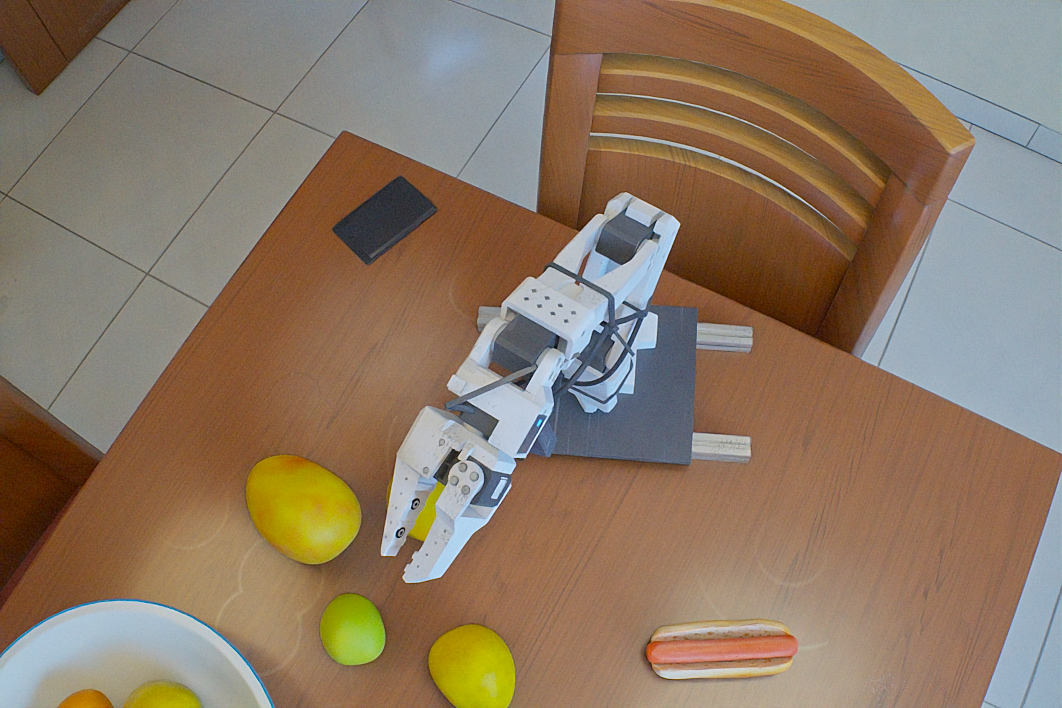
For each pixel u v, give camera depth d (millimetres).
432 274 992
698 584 846
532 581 853
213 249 1899
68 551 876
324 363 953
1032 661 1494
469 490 579
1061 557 1567
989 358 1734
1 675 764
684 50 895
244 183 1966
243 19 2174
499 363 611
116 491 901
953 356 1739
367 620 799
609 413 891
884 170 870
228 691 789
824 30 834
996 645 808
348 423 924
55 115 2079
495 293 979
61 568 869
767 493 879
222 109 2056
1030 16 1669
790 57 856
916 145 805
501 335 599
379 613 827
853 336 984
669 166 1020
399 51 2104
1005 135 1944
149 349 1807
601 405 847
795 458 892
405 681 818
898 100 801
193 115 2053
